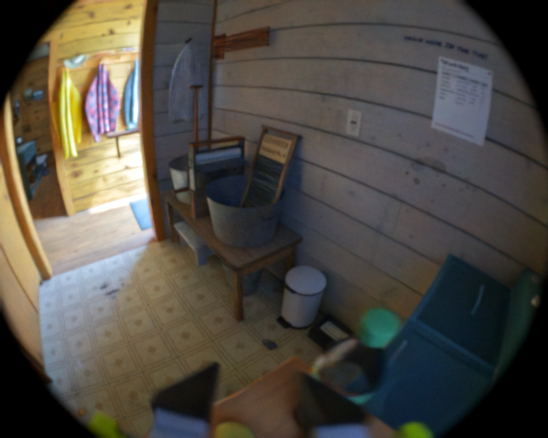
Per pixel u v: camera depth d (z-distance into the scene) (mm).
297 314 1351
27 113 3009
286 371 346
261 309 1548
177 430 71
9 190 1025
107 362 1017
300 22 1034
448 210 795
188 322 1397
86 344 1074
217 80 1736
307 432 91
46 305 1213
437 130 749
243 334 1364
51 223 2126
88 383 852
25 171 2357
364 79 913
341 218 1231
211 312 1491
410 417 488
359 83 938
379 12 725
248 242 1319
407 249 979
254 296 1645
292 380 330
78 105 1897
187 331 1336
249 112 1553
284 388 317
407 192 922
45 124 3436
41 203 2500
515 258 581
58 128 1857
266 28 1140
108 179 2533
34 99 3001
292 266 1557
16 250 982
